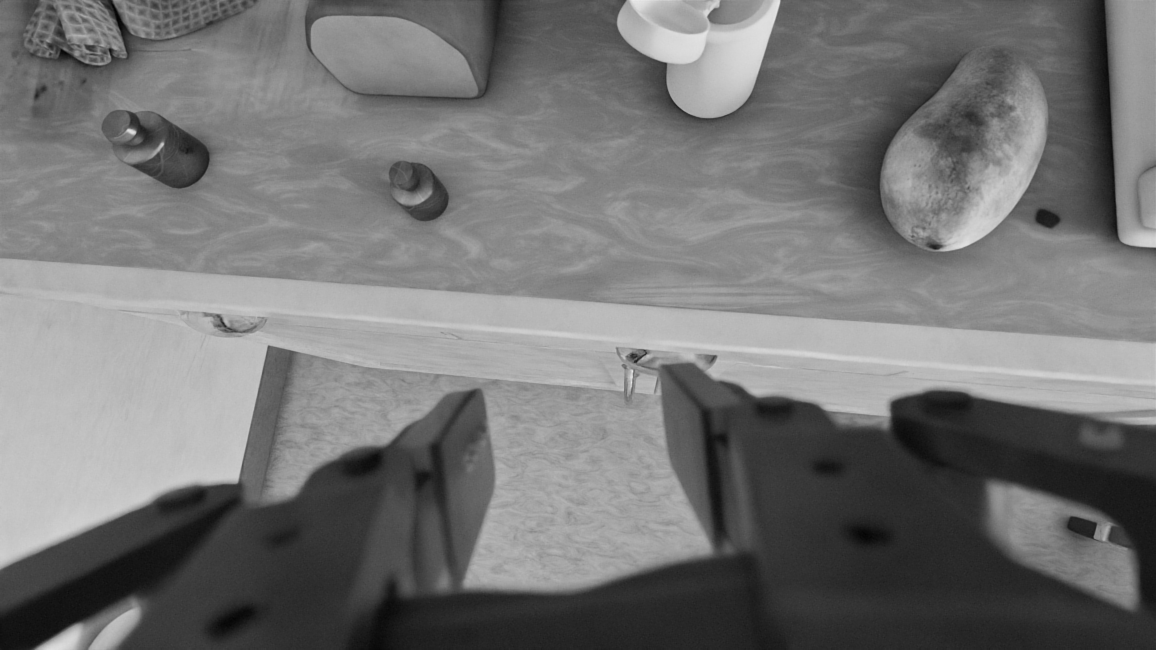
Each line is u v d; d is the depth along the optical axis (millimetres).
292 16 426
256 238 388
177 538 54
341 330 597
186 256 391
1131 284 316
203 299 386
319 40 344
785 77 368
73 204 412
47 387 787
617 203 363
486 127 386
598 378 960
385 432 1241
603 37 390
